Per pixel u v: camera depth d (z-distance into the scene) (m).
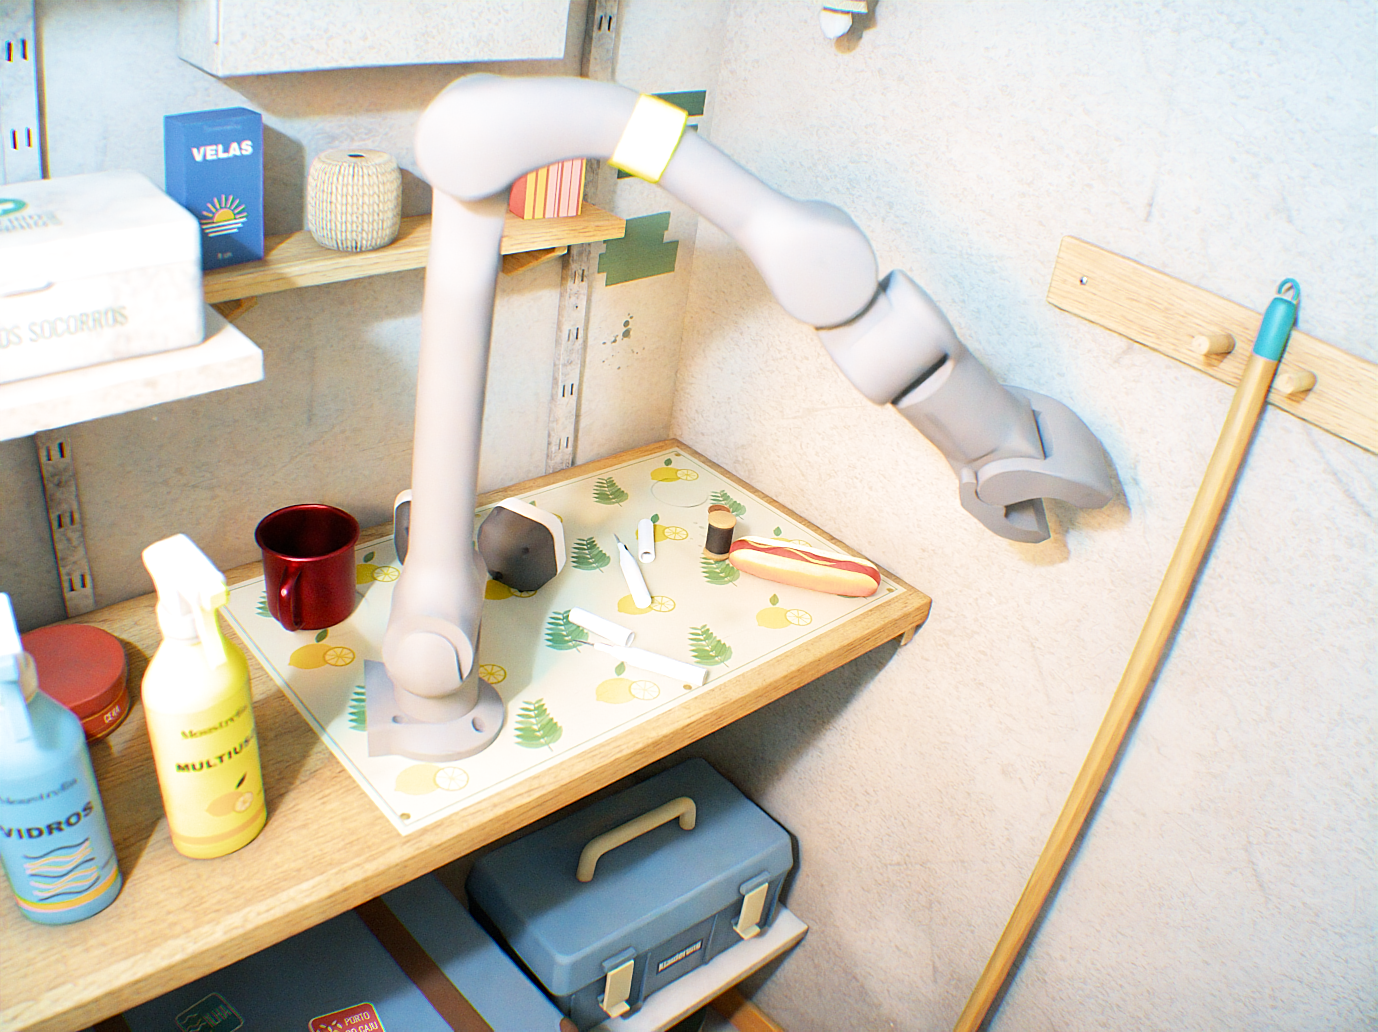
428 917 1.152
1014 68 0.913
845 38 1.032
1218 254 0.828
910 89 0.996
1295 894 0.903
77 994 0.606
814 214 0.679
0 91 0.689
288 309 0.951
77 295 0.557
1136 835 1.019
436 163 0.629
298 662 0.911
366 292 0.999
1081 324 0.936
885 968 1.334
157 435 0.915
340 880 0.726
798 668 1.006
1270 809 0.907
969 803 1.168
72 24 0.711
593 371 1.241
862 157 1.057
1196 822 0.966
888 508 1.150
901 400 0.761
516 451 1.217
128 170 0.662
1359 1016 0.874
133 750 0.792
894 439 1.122
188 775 0.677
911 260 1.049
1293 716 0.873
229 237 0.808
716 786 1.391
